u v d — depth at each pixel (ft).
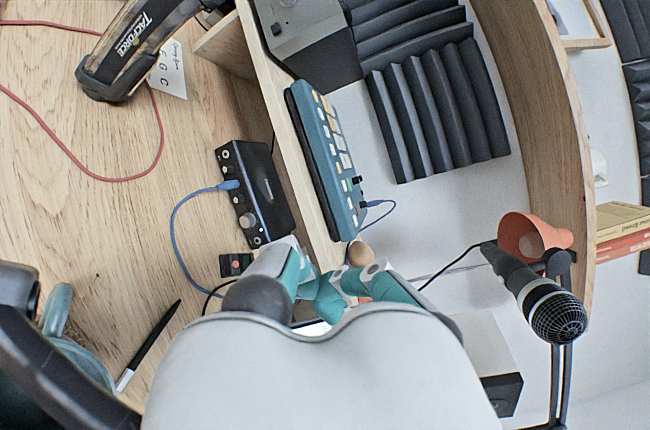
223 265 0.961
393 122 1.613
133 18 0.393
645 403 1.047
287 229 1.324
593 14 0.814
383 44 1.503
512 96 1.280
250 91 1.580
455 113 1.442
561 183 1.040
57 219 0.424
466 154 1.482
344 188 1.069
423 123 1.577
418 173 1.669
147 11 0.392
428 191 1.743
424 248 1.862
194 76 1.043
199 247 0.890
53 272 0.390
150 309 0.625
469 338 1.290
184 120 0.943
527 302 0.504
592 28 0.855
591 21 0.847
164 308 0.673
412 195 1.793
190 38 1.040
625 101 0.993
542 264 0.654
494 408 0.978
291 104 0.970
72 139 0.482
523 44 0.943
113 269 0.549
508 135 1.430
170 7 0.407
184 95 0.955
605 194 1.222
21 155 0.345
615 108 1.044
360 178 1.437
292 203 1.808
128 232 0.622
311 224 1.014
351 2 1.465
